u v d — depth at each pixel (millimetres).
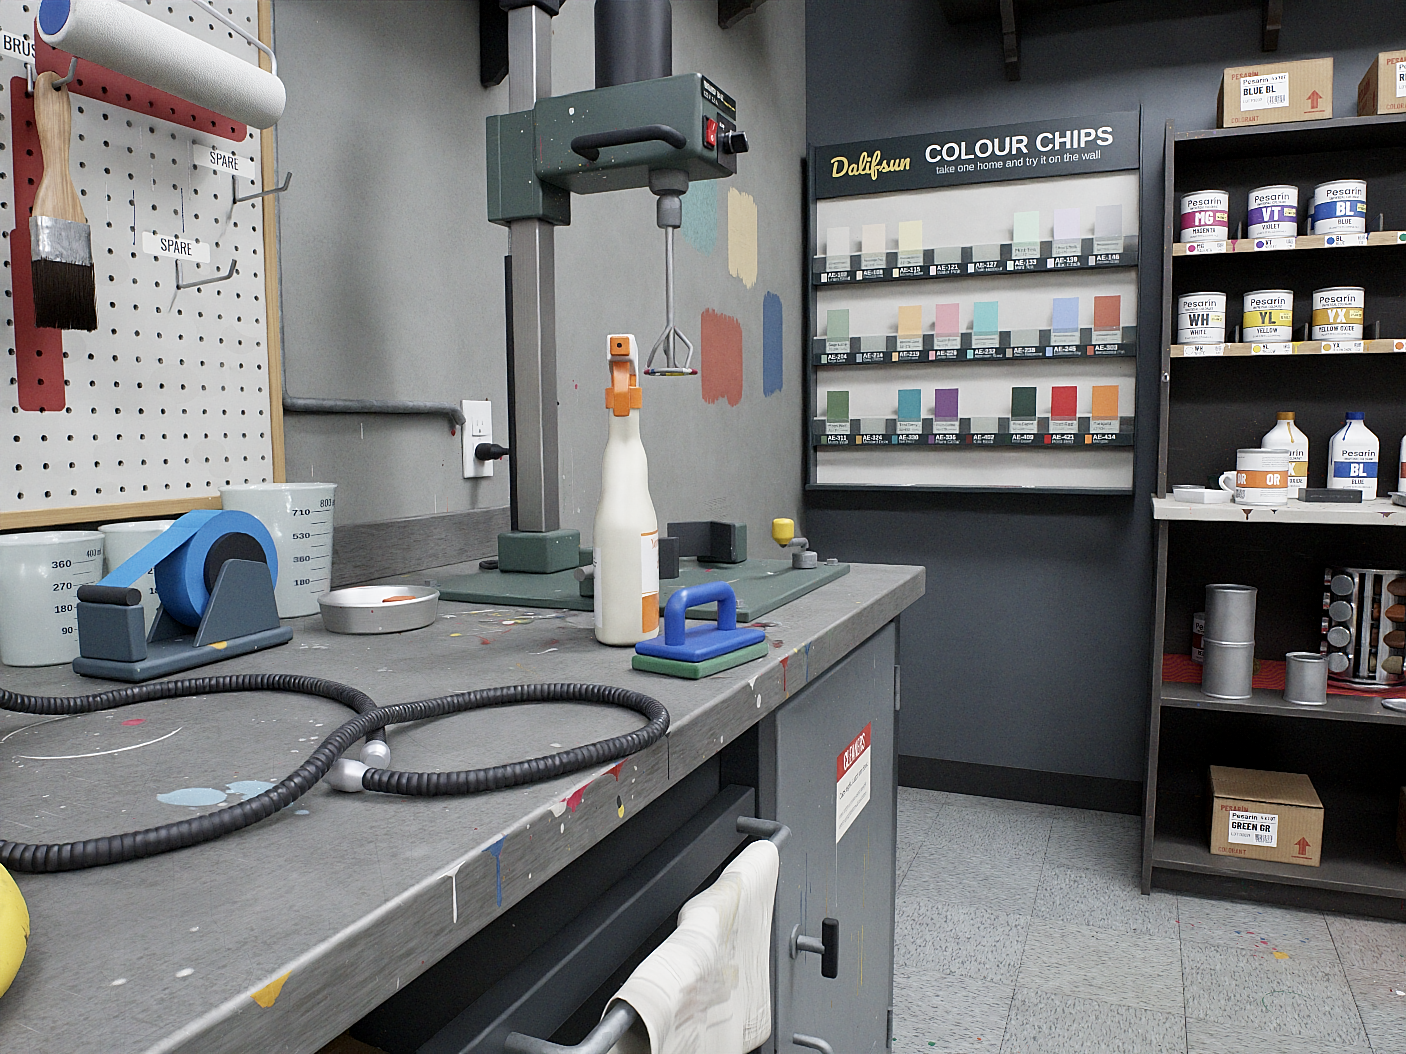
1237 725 2585
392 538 1318
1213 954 1986
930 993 1876
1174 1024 1749
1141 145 2502
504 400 1583
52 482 888
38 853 412
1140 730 2713
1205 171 2491
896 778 1394
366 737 579
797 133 2860
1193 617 2605
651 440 2065
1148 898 2241
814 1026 1055
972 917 2174
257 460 1105
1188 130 2523
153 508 981
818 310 2955
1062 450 2717
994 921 2154
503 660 824
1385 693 2193
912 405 2833
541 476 1254
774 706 811
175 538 809
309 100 1184
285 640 886
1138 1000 1831
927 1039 1730
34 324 891
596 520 877
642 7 1123
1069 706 2784
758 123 2570
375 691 725
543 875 496
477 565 1427
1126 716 2725
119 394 946
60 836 456
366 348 1294
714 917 666
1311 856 2173
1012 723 2853
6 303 842
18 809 489
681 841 760
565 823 514
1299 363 2448
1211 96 2493
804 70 2902
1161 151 2554
